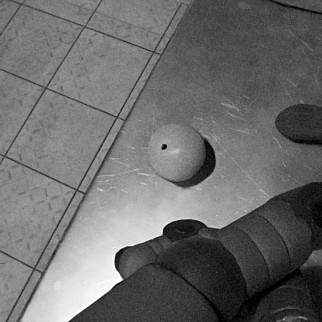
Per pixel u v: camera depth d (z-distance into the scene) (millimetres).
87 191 290
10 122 1318
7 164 1275
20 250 1193
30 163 1273
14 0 1466
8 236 1207
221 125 300
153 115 305
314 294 262
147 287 105
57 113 1321
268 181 286
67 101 1332
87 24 1420
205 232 158
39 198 1239
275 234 119
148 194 287
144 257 152
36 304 267
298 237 120
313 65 312
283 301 121
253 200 283
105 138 1290
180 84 311
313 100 304
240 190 285
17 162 1277
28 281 1166
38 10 1448
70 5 1447
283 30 323
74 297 268
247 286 114
